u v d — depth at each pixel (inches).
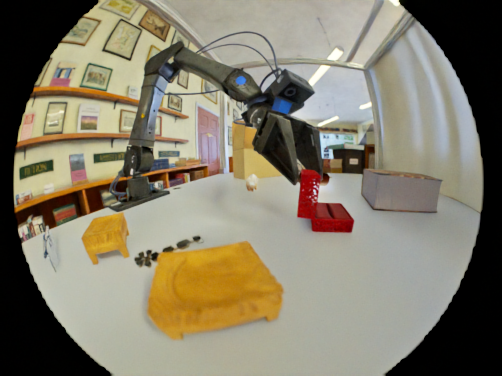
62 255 2.08
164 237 6.48
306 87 7.63
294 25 55.83
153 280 2.29
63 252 2.31
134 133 10.61
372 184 9.26
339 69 101.26
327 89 154.83
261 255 5.35
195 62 9.64
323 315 2.30
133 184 11.57
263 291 2.30
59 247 2.34
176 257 3.23
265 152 8.89
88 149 26.07
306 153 9.51
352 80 114.68
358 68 22.96
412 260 2.56
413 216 5.62
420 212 5.69
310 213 6.75
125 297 2.37
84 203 19.08
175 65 11.60
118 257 4.12
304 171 7.90
